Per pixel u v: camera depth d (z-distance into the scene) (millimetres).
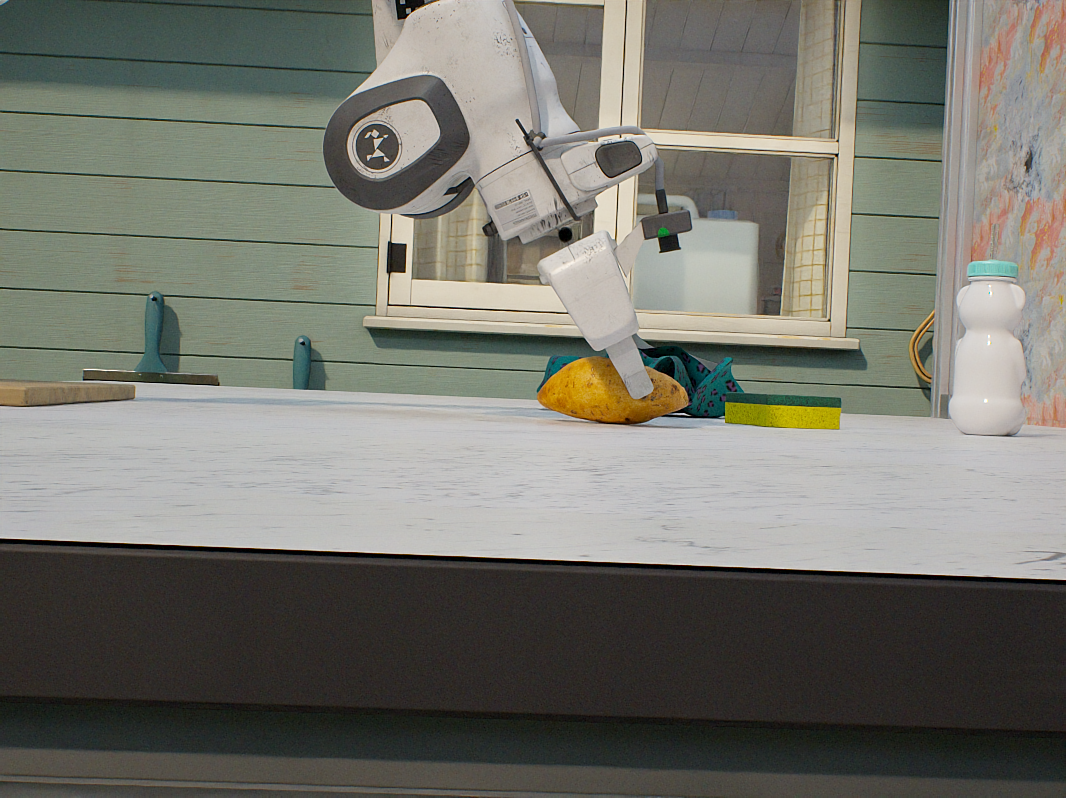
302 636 245
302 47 2719
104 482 362
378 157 1018
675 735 258
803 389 2773
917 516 369
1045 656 251
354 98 1028
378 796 265
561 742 257
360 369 2732
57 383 1049
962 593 250
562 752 257
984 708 250
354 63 2724
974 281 1225
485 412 1251
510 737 257
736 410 1239
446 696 246
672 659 248
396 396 1893
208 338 2717
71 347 2705
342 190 1043
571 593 247
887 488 474
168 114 2708
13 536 246
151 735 254
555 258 977
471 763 256
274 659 245
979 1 2130
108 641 243
